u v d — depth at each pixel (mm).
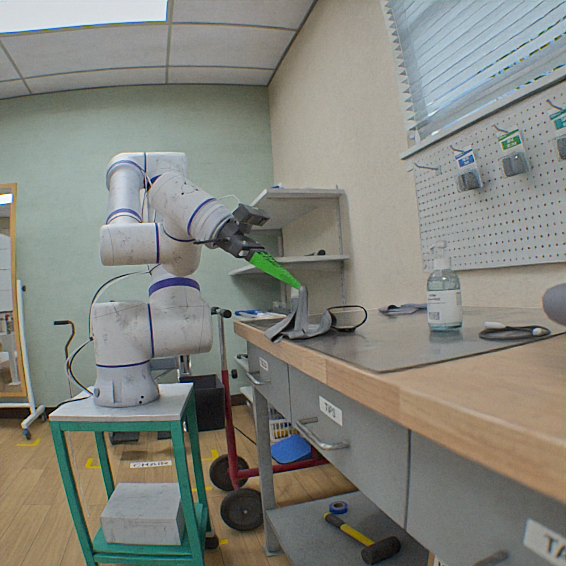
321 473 1965
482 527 279
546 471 197
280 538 1096
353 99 1935
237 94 3389
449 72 1254
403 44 1481
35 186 2922
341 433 581
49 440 2413
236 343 3351
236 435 2619
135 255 927
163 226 939
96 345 1077
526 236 977
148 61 2788
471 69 1143
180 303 1152
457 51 1164
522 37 902
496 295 1137
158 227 948
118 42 2440
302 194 2089
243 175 3392
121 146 3121
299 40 2591
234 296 3355
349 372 486
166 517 1031
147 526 1016
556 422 217
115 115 3105
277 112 3234
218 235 861
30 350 2893
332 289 2394
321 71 2284
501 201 1059
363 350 575
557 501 207
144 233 928
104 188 3084
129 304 1085
